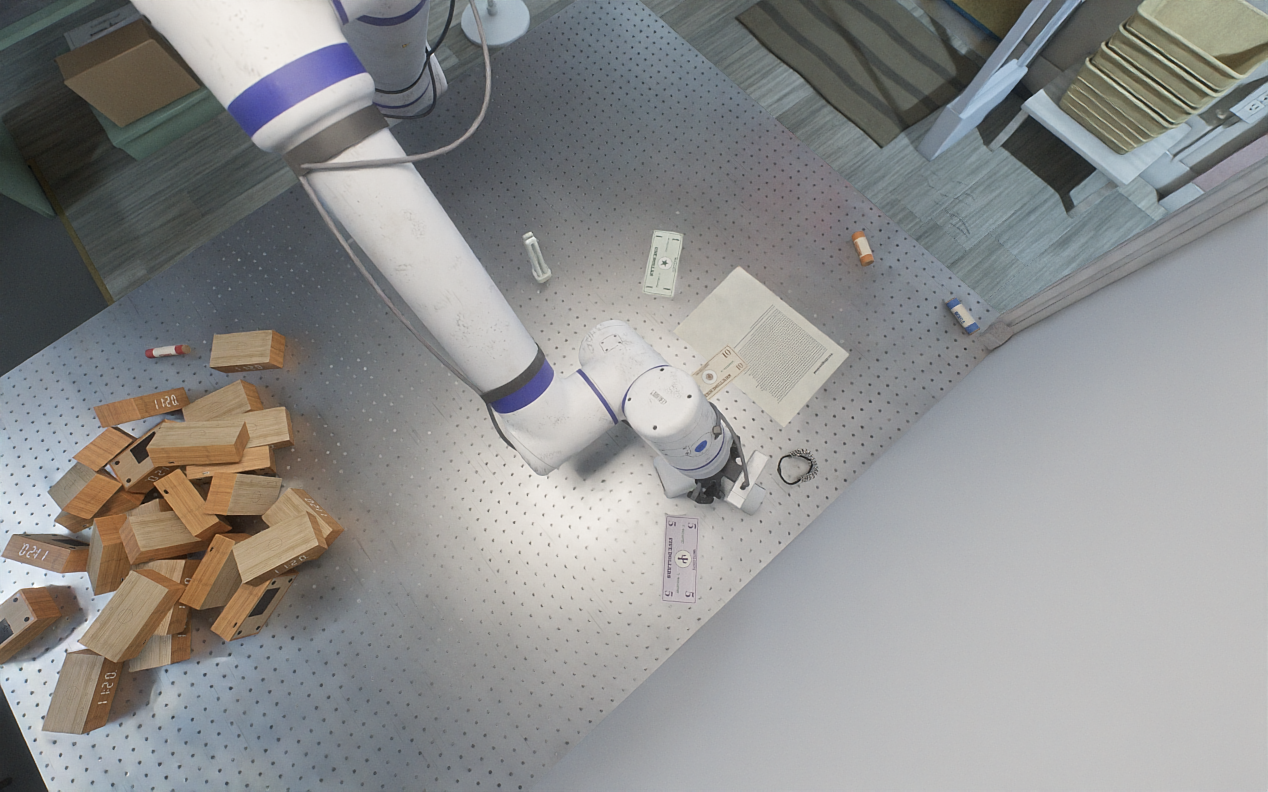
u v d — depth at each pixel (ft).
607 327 2.511
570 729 2.858
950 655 1.127
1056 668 0.890
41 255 6.476
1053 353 2.375
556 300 3.553
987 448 1.992
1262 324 1.305
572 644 2.973
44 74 7.253
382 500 3.213
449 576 3.106
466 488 3.223
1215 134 5.651
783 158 3.823
